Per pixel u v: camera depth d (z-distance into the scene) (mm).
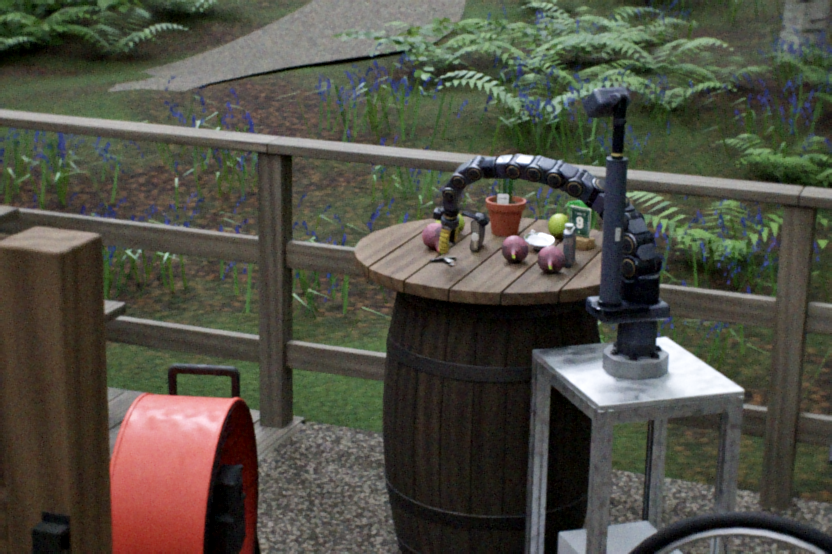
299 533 4906
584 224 4607
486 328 4349
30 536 2133
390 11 14422
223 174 8788
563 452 4481
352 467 5397
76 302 2052
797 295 4946
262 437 5634
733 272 7465
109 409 5864
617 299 3998
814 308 4964
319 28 13800
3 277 2043
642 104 10092
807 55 11458
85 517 2133
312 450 5532
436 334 4401
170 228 5702
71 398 2067
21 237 2067
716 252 7766
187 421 3761
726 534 3428
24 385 2074
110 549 2205
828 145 9014
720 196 4937
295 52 12597
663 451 4444
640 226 4053
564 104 9499
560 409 4434
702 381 4063
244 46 13213
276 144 5425
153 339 5840
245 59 12312
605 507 3972
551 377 4170
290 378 5728
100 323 2112
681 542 3469
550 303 4225
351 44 13045
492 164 4179
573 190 4105
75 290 2046
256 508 4209
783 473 5104
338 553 4780
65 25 13132
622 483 5311
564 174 4103
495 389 4368
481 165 4193
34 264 2022
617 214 3934
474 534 4501
